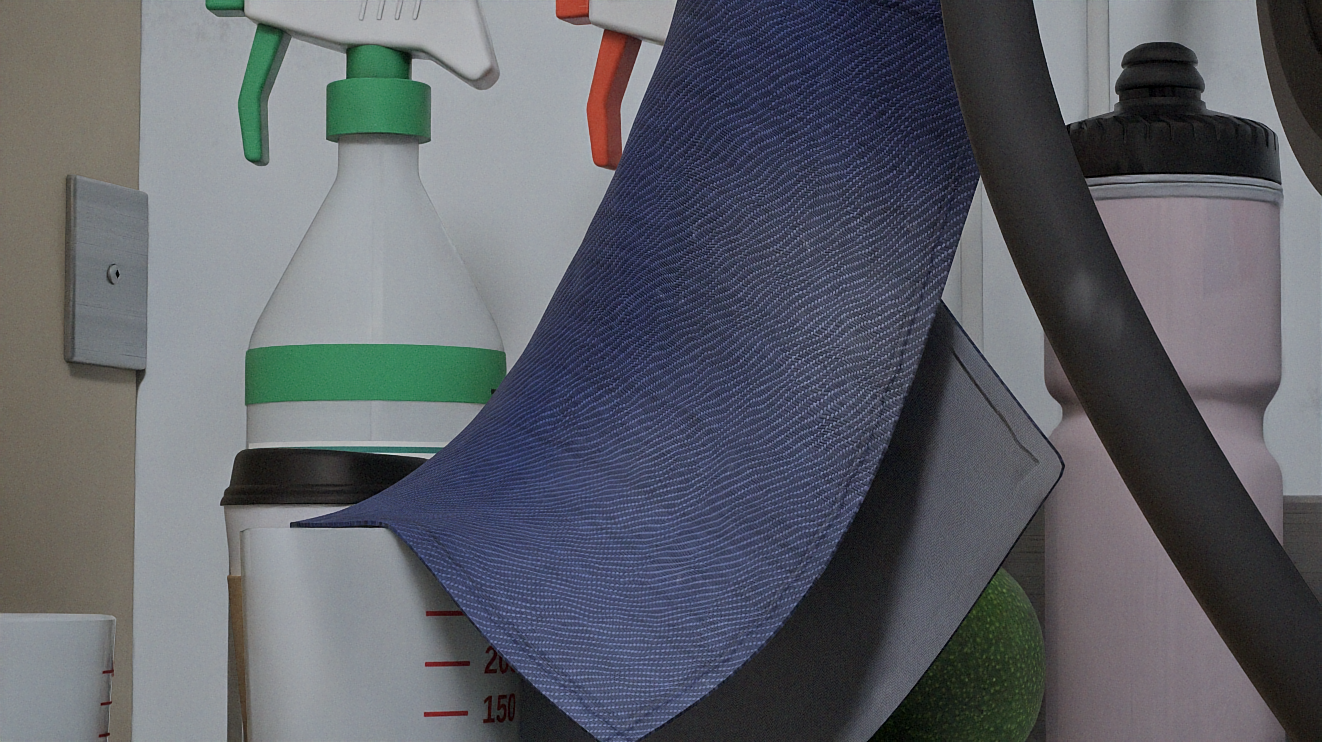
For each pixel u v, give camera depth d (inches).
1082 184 7.27
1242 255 34.19
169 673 44.72
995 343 41.24
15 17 41.70
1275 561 6.99
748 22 28.08
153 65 45.41
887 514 28.01
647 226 28.54
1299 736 6.99
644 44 43.05
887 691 28.05
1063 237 7.17
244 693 32.64
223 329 44.79
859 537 28.30
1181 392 7.10
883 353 26.58
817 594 28.65
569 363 28.95
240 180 44.85
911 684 27.86
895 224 26.79
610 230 28.97
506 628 26.31
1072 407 34.91
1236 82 40.46
